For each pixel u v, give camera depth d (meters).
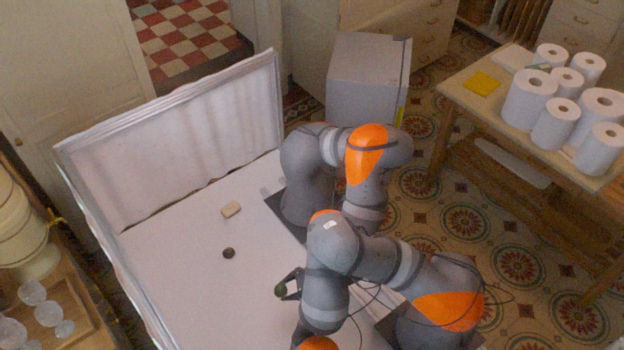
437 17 3.532
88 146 1.659
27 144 2.082
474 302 1.326
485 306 2.643
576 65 2.389
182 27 4.449
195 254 1.948
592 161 2.121
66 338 1.640
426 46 3.694
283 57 3.548
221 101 1.918
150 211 2.068
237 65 1.859
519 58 2.693
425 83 3.898
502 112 2.426
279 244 1.977
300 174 1.746
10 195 1.506
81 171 1.704
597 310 2.624
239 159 2.221
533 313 2.615
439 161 3.030
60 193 2.354
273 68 1.936
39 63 1.904
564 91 2.298
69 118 2.134
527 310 2.626
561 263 2.814
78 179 1.484
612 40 3.303
